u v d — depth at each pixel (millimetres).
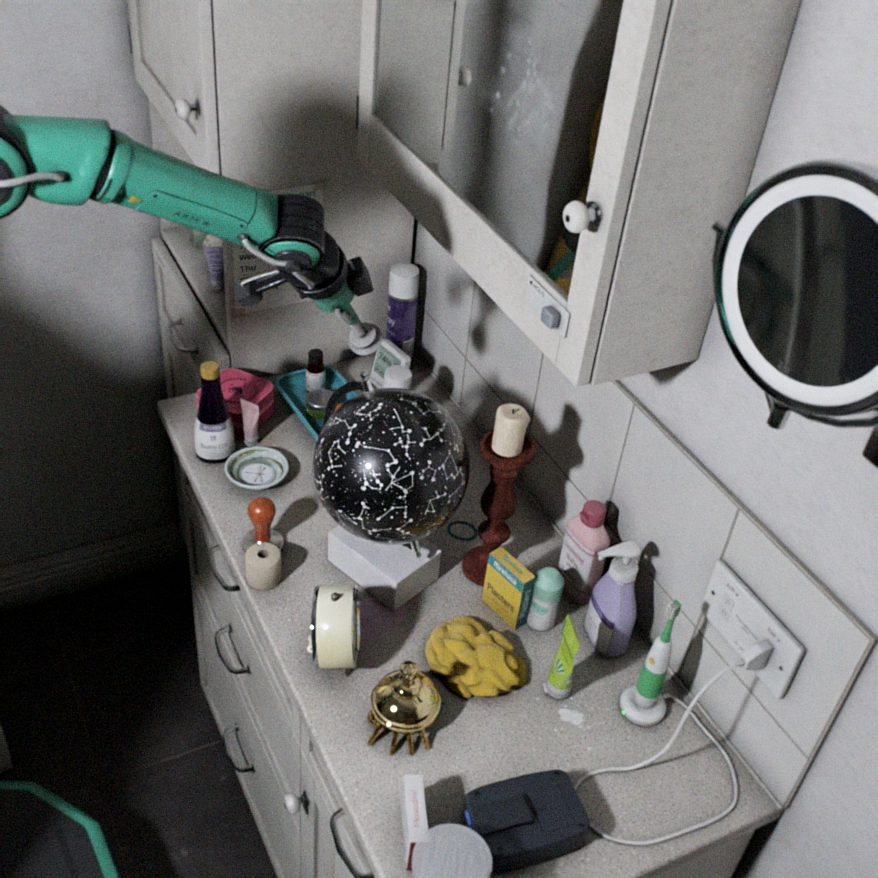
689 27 920
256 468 1631
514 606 1407
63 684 2327
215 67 1468
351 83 1568
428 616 1438
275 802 1812
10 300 2025
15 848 1770
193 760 2205
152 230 2067
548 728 1312
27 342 2094
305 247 1100
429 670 1368
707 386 1207
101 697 2308
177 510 2511
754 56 973
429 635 1412
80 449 2307
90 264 2053
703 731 1325
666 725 1328
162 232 2042
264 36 1467
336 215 1696
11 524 2347
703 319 1170
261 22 1453
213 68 1464
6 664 2357
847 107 941
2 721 2244
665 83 946
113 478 2396
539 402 1549
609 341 1123
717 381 1189
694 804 1245
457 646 1359
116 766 2182
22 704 2280
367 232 1742
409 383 1651
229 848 2062
